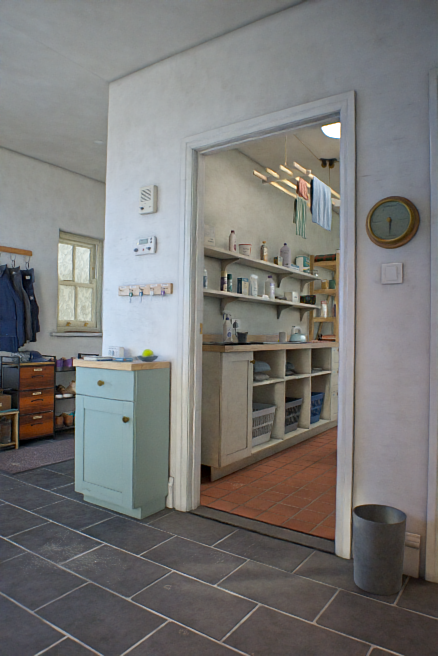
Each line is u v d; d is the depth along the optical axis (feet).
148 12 7.434
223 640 4.700
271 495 9.105
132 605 5.298
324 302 17.439
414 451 6.088
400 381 6.215
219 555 6.579
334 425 16.043
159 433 8.201
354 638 4.741
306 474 10.508
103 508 8.271
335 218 19.863
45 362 13.216
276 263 14.719
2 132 12.104
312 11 7.050
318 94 6.973
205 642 4.661
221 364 9.866
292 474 10.501
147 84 9.027
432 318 5.949
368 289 6.490
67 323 15.432
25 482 9.584
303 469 10.919
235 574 6.048
